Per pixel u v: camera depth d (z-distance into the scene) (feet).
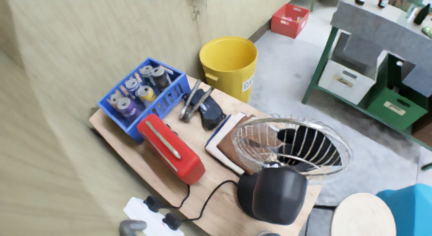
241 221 1.795
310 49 6.717
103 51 2.576
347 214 1.984
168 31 3.501
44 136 0.949
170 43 3.723
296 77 5.963
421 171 3.733
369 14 2.418
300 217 1.742
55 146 0.994
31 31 1.555
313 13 8.335
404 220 2.144
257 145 1.297
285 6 7.586
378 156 4.206
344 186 3.956
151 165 2.223
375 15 2.358
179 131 2.450
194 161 1.690
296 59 6.443
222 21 4.800
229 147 2.138
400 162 3.997
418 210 1.970
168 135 1.848
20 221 0.329
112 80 2.991
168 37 3.588
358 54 3.265
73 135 1.632
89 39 2.279
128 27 2.729
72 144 1.363
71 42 2.070
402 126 3.511
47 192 0.549
